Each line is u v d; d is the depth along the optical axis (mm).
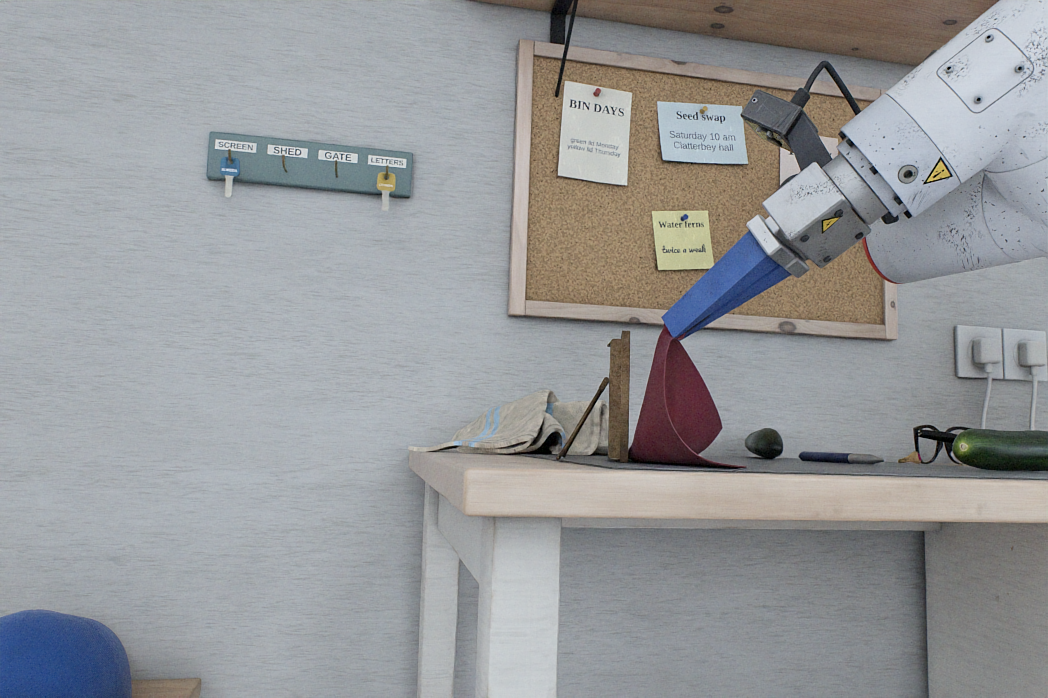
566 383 1101
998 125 467
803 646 1133
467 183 1102
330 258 1051
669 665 1088
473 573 629
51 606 937
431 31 1115
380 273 1063
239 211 1032
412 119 1095
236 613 979
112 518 961
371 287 1058
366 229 1065
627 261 1128
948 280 1251
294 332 1030
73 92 1005
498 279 1096
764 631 1123
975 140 472
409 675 1014
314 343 1034
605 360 1116
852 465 747
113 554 957
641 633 1085
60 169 992
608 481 454
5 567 931
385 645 1012
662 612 1094
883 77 1267
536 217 1106
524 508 442
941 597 1123
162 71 1031
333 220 1057
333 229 1056
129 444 974
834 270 1197
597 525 1024
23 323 964
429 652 944
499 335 1088
